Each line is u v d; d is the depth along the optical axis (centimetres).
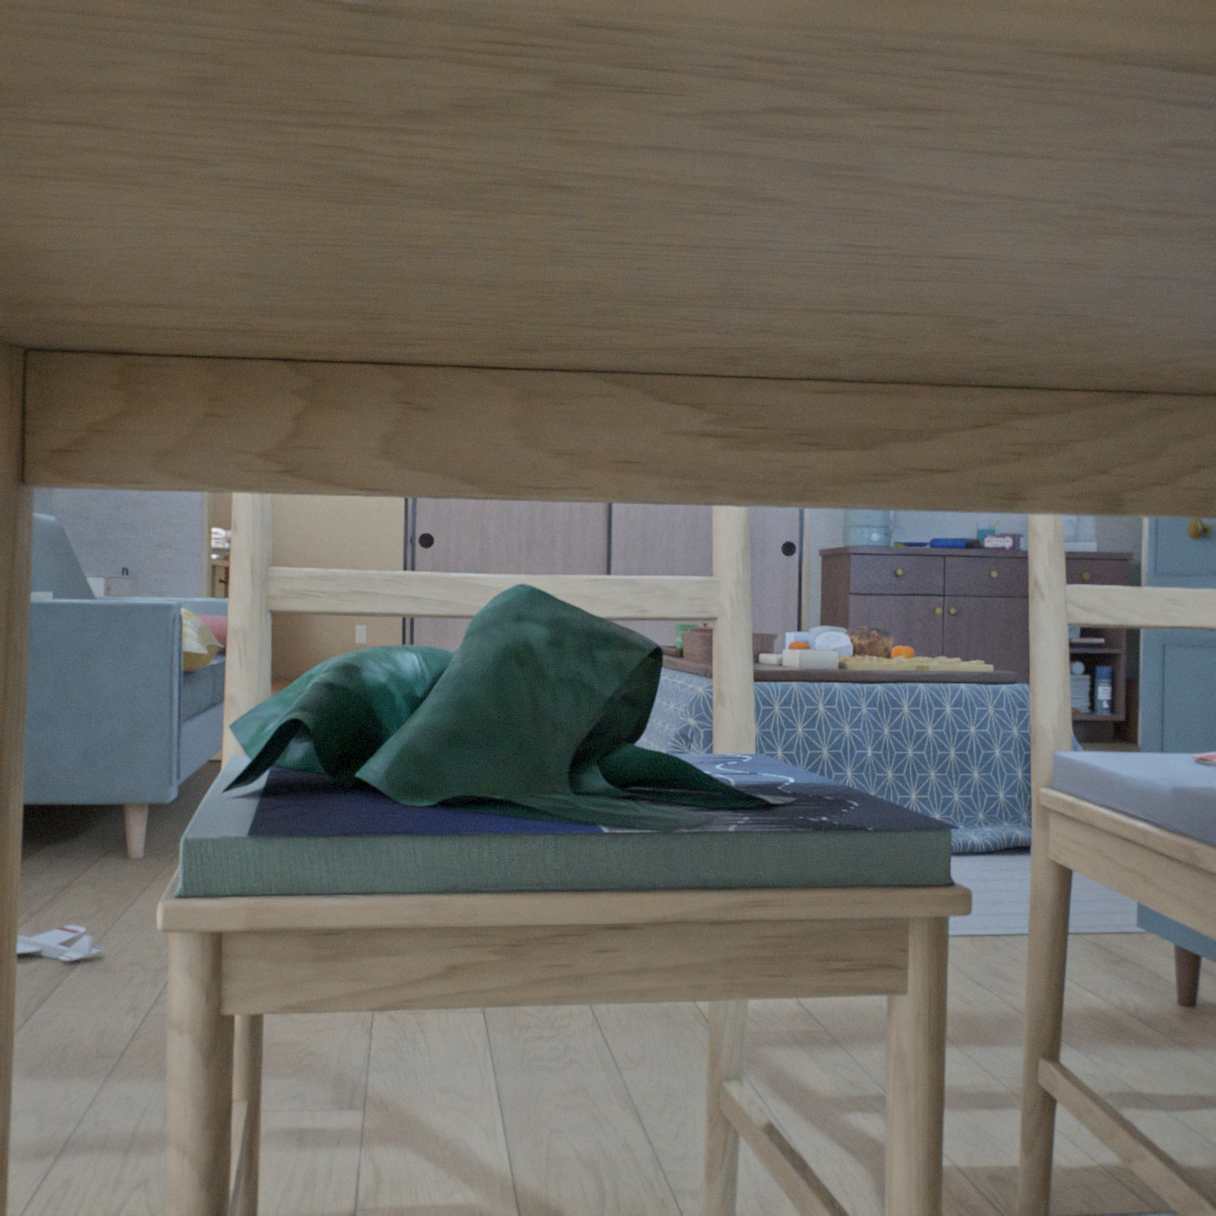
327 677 90.8
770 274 54.1
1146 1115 169.4
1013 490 80.6
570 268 53.7
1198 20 12.9
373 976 76.1
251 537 114.3
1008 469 80.6
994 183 41.9
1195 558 205.6
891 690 360.0
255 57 33.1
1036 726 127.8
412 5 12.9
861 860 79.9
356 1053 186.8
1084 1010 213.1
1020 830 345.4
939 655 618.1
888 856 80.1
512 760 87.2
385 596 116.8
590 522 649.5
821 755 349.6
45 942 233.1
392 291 58.4
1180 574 209.2
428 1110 166.6
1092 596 129.6
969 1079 181.1
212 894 73.8
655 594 120.5
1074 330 63.9
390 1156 152.8
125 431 74.7
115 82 34.9
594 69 33.4
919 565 616.7
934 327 63.8
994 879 311.7
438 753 85.7
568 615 90.3
